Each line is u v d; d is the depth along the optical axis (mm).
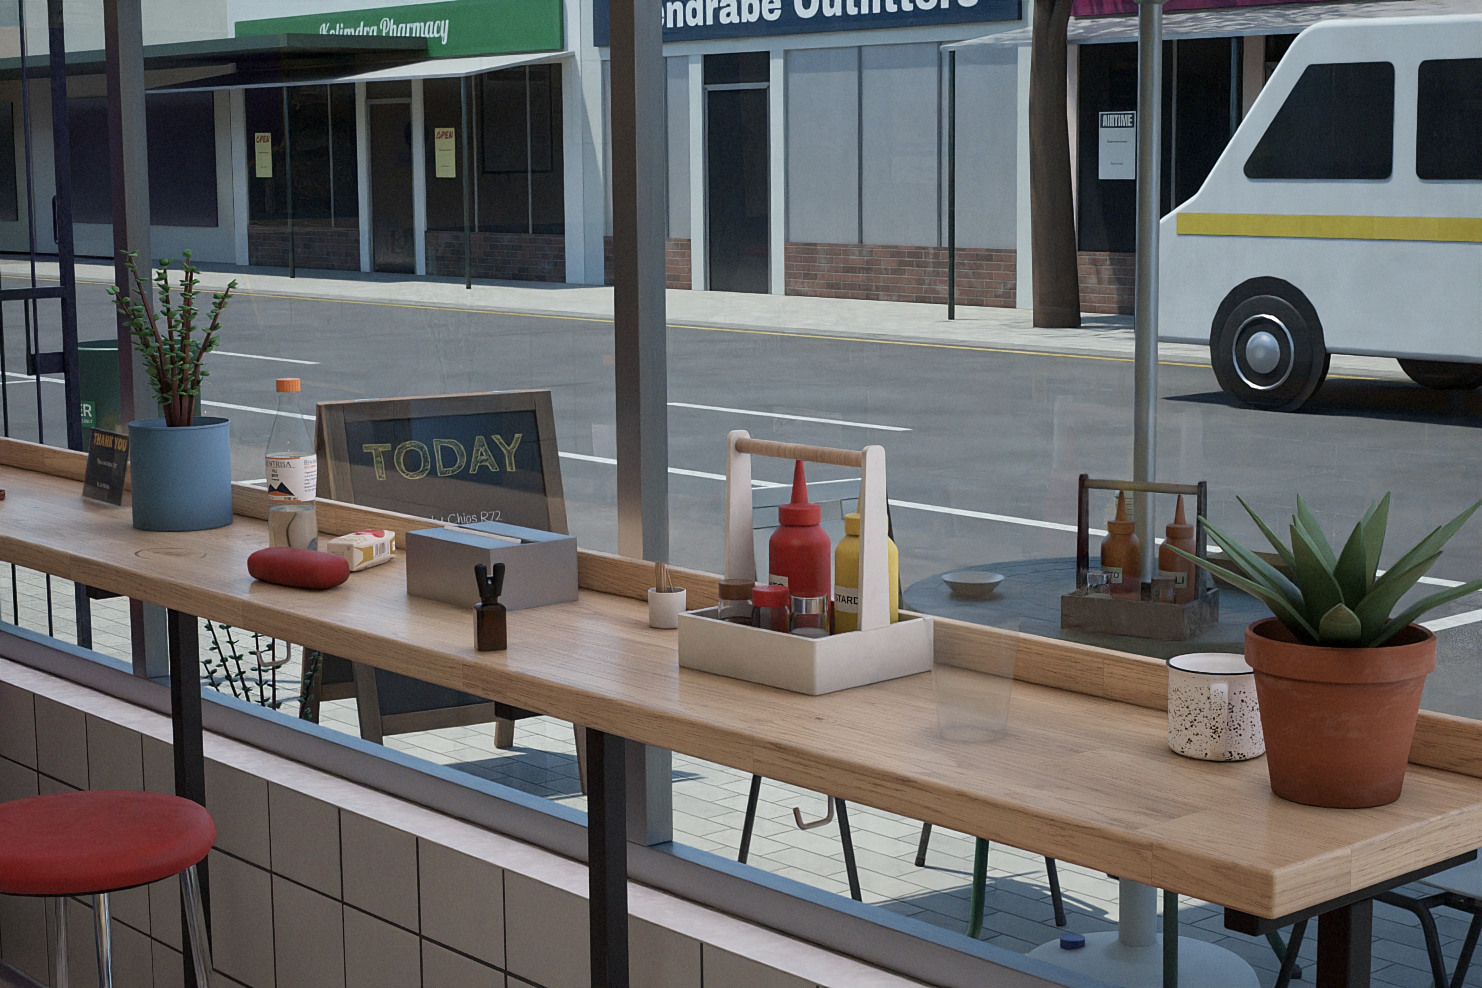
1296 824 1875
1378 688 1887
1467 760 2012
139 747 3935
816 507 2489
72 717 4117
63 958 3120
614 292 3009
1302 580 1904
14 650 4484
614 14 2954
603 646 2581
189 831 2926
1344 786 1911
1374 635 1921
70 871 2812
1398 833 1856
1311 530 2002
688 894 3016
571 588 2840
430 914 3312
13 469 4101
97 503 3686
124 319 4016
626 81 2950
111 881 2830
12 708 4303
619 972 2675
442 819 3391
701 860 3010
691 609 2772
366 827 3418
